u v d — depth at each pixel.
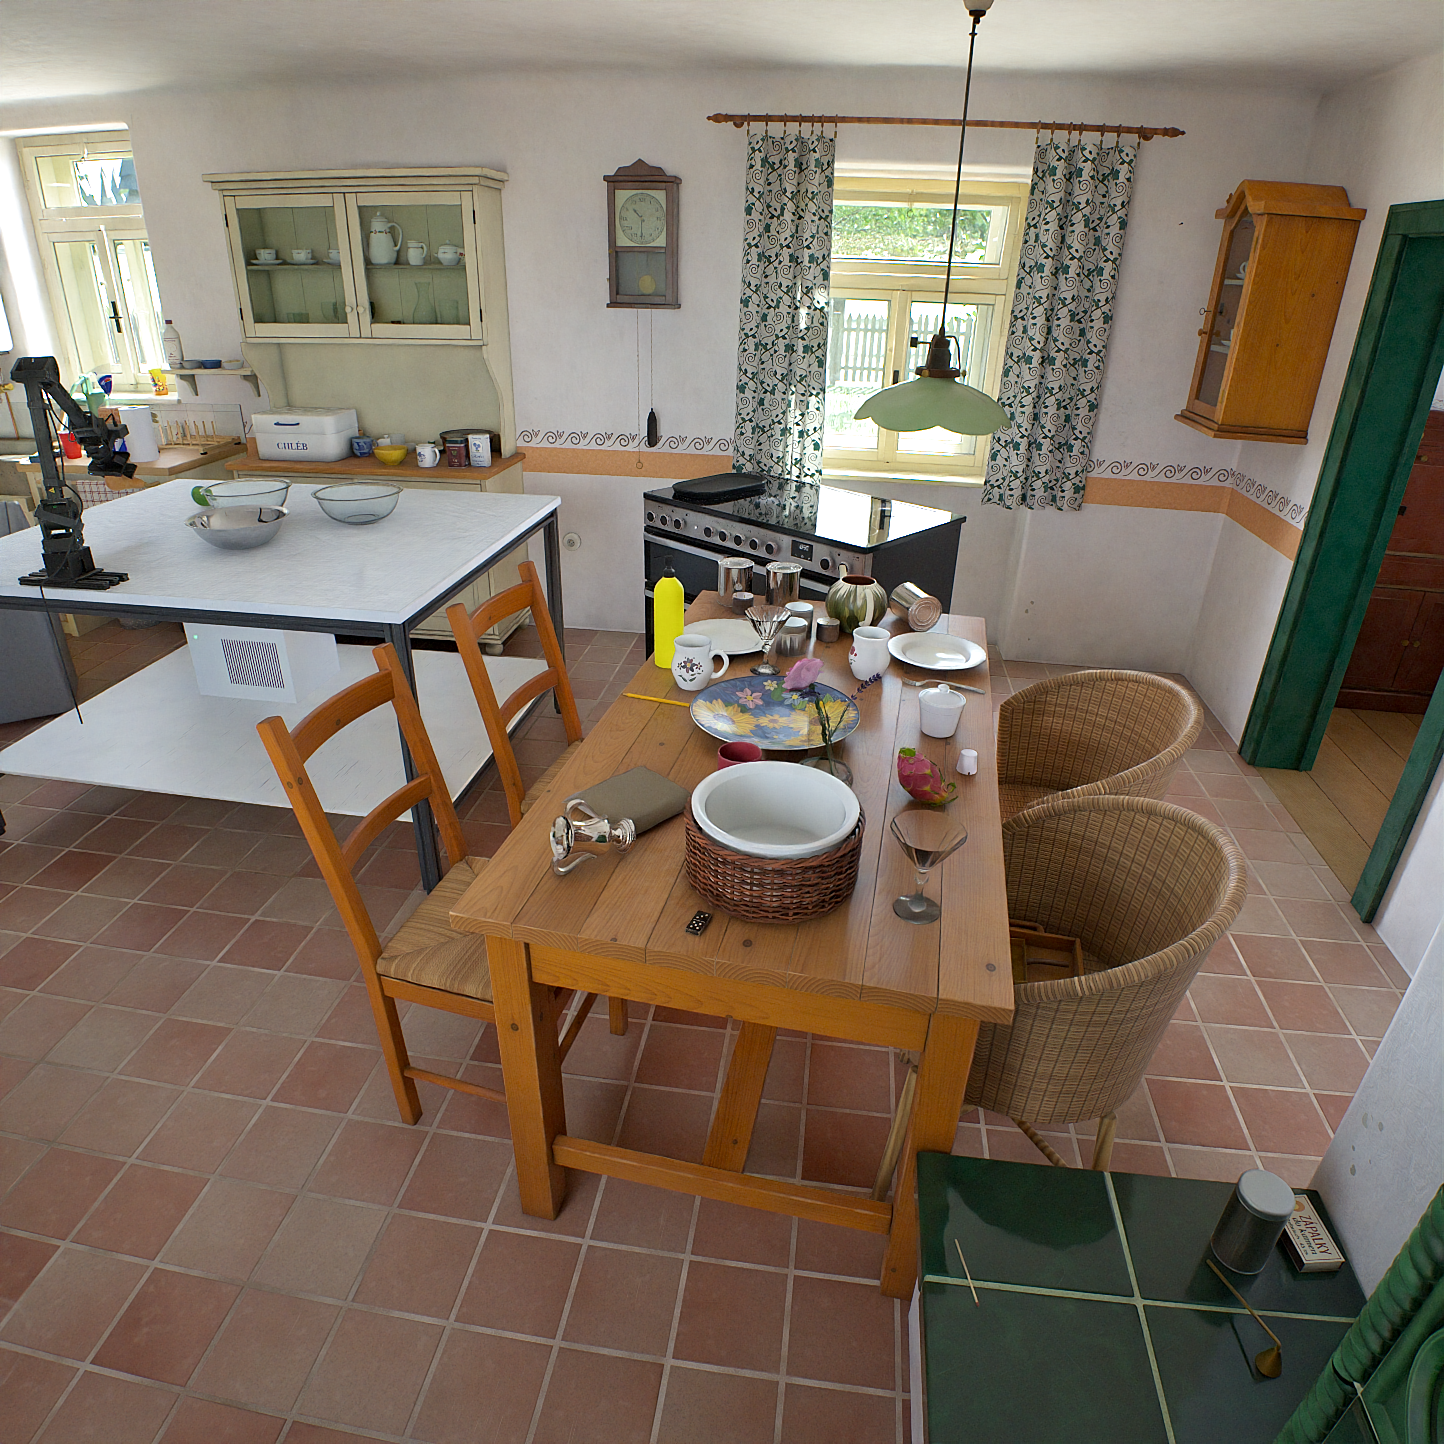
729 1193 1.628
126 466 2.853
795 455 3.949
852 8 2.537
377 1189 1.804
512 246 3.863
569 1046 1.834
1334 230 2.943
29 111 3.829
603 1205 1.793
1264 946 2.535
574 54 3.196
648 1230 1.747
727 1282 1.657
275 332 3.890
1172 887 1.661
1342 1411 0.714
